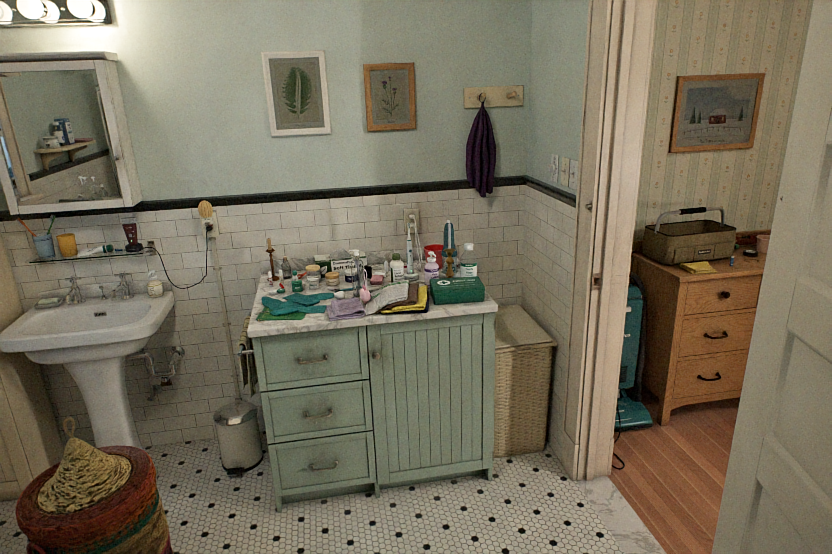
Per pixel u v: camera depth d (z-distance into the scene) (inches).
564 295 92.90
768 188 115.90
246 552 83.98
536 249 103.25
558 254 93.76
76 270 96.74
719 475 96.04
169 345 104.01
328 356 83.16
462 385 88.87
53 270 96.08
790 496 42.63
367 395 86.24
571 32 82.93
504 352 94.82
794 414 42.71
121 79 88.89
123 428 94.35
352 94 95.68
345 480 90.78
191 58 89.64
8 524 91.31
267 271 101.87
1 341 82.43
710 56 104.52
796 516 41.90
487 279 110.96
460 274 95.63
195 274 100.55
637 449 103.48
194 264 99.94
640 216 112.85
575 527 86.21
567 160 87.71
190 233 98.06
